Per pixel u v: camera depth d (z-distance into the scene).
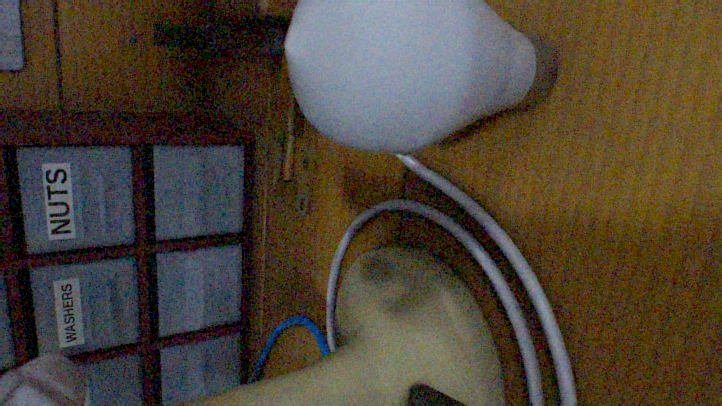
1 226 0.330
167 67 0.498
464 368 0.198
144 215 0.380
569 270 0.172
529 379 0.184
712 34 0.129
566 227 0.172
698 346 0.138
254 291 0.444
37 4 0.425
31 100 0.442
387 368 0.220
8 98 0.432
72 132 0.347
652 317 0.149
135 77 0.485
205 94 0.523
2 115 0.397
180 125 0.427
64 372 0.088
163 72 0.498
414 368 0.212
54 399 0.075
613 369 0.161
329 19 0.120
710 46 0.130
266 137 0.392
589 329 0.167
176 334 0.428
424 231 0.237
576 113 0.165
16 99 0.436
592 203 0.163
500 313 0.201
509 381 0.199
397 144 0.136
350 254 0.298
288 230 0.371
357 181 0.284
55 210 0.344
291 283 0.374
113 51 0.468
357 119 0.127
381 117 0.125
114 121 0.417
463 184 0.213
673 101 0.139
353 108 0.124
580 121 0.164
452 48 0.121
